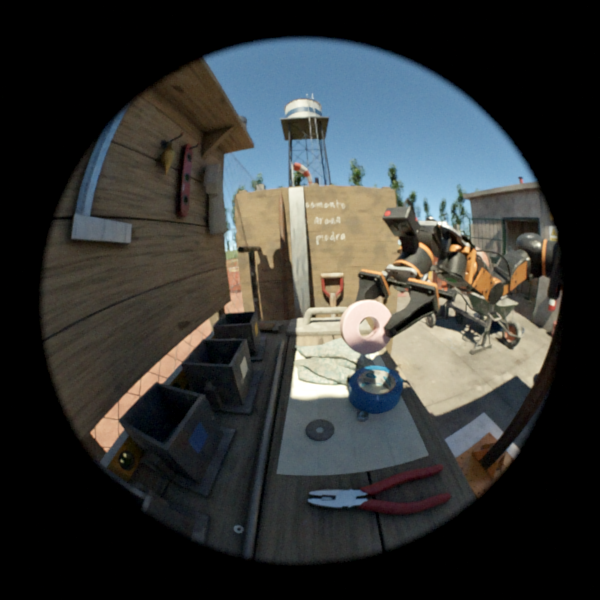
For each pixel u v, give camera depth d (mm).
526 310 2315
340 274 1056
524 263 216
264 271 1084
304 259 990
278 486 181
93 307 166
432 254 271
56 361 77
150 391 226
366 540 80
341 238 1028
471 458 313
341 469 205
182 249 442
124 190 200
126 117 113
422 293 211
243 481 184
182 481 151
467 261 267
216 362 438
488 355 1477
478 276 261
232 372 322
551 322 1191
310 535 100
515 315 2242
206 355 422
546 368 150
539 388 157
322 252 1051
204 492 145
